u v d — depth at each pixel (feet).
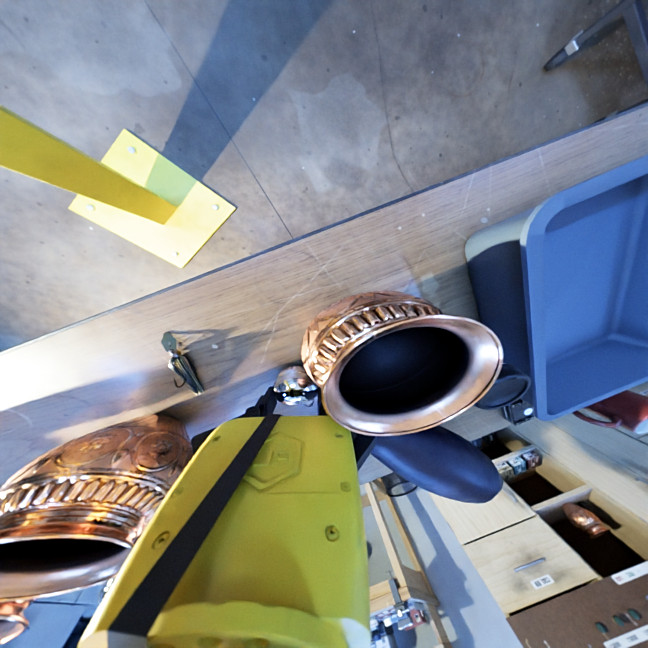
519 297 0.612
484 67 2.268
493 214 0.675
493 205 0.661
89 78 1.804
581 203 0.702
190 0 1.718
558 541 2.997
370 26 1.972
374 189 2.613
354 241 0.631
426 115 2.367
